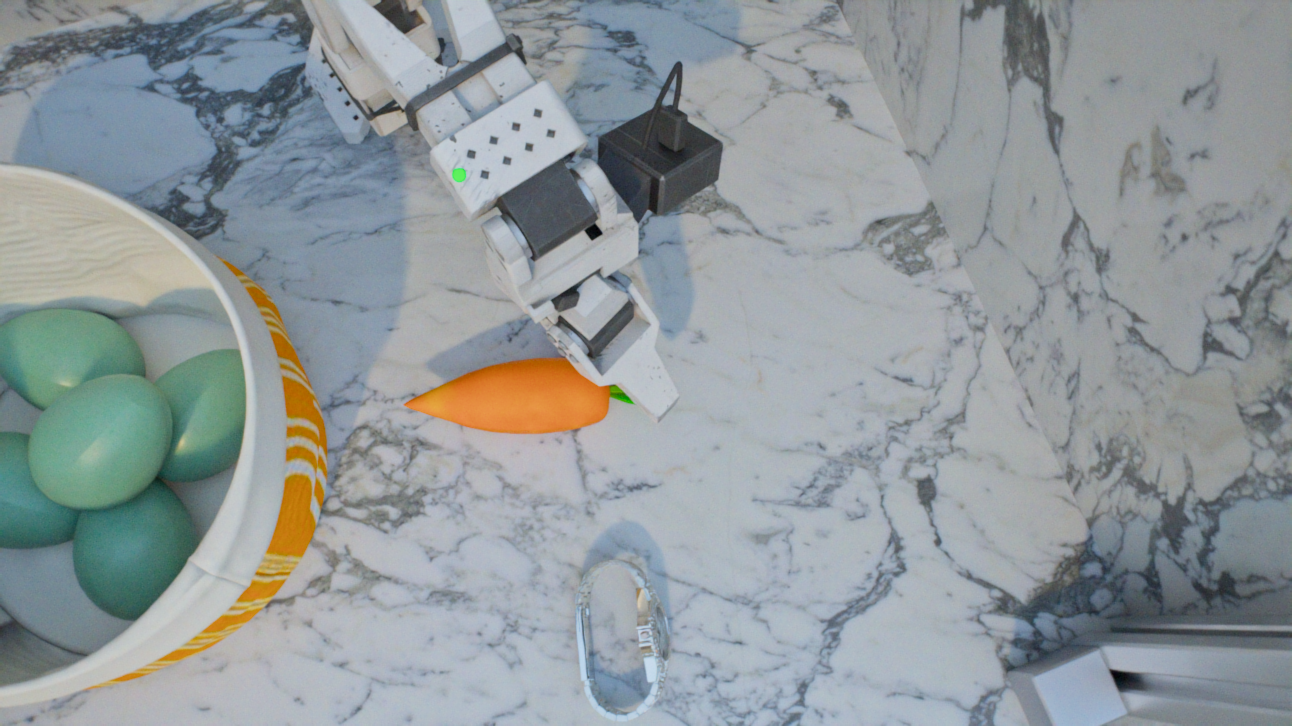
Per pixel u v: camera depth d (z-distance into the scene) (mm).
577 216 401
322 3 467
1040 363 577
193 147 631
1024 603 578
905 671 567
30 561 566
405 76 395
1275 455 417
